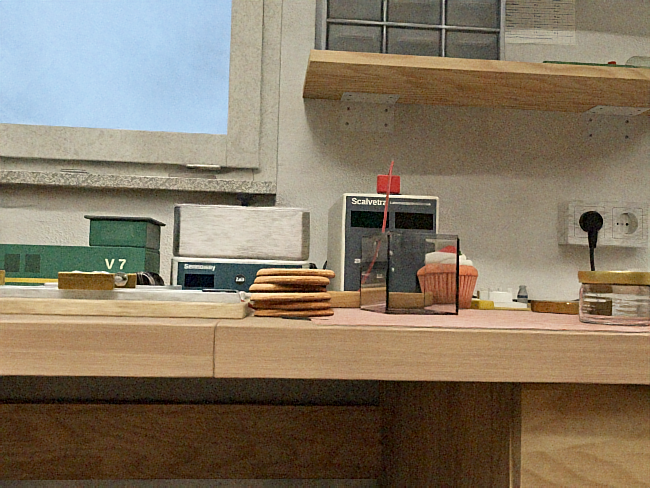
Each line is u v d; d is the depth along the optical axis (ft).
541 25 3.943
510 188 3.874
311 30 3.811
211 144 3.819
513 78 3.310
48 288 1.730
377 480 3.617
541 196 3.889
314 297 1.740
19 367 1.430
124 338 1.454
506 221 3.861
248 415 3.466
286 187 3.748
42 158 3.739
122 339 1.454
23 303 1.625
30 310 1.625
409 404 2.898
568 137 3.924
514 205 3.870
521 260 3.856
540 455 1.669
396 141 3.824
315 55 3.130
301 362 1.488
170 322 1.494
